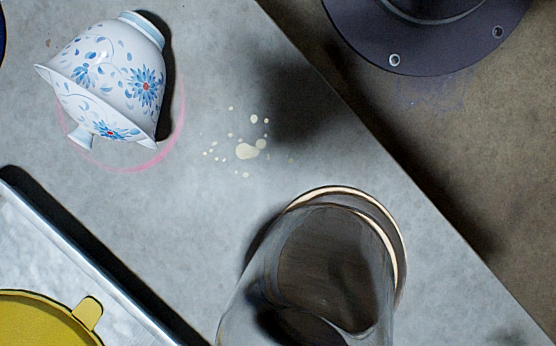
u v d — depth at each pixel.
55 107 0.396
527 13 1.122
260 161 0.395
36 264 0.416
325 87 0.383
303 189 0.398
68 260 0.414
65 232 0.405
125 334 0.423
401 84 1.162
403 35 1.098
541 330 0.408
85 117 0.323
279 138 0.391
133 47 0.326
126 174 0.402
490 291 0.404
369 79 1.164
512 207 1.199
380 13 1.093
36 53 0.389
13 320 0.397
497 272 1.229
